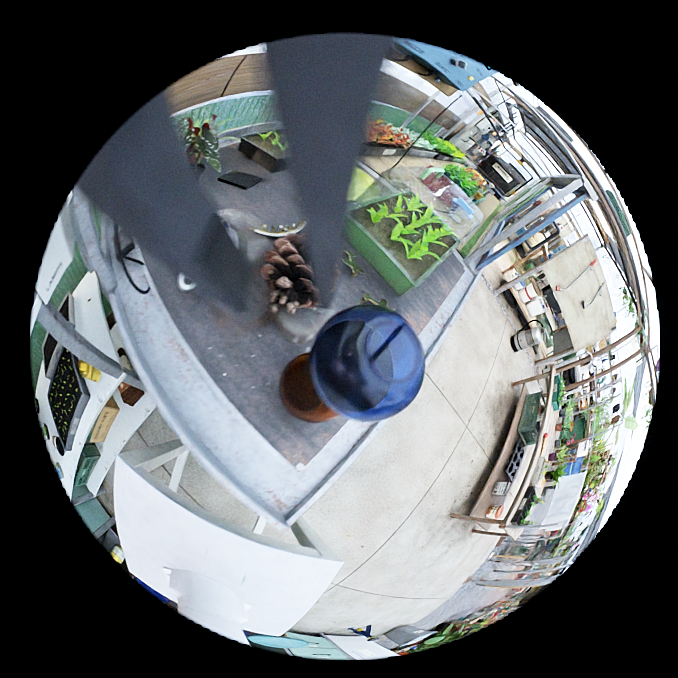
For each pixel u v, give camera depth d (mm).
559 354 1985
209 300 329
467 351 1745
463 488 1385
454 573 1102
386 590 888
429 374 1511
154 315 288
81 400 223
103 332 339
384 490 1167
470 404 1610
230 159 423
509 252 3111
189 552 175
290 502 299
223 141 440
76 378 224
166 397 262
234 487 232
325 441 344
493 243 543
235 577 188
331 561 271
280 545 275
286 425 328
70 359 215
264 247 393
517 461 1502
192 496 765
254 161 450
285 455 314
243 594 167
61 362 178
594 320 1299
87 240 87
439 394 1503
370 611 739
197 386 297
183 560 156
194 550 183
